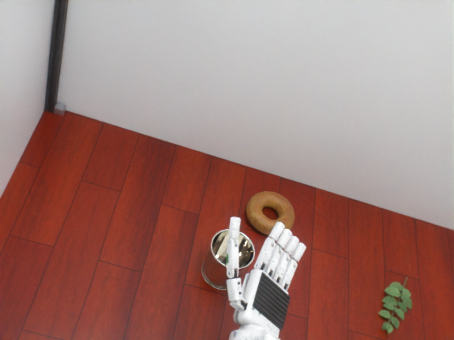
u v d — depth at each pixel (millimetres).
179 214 1254
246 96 1242
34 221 1151
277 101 1241
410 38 1094
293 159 1353
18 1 896
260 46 1151
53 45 1191
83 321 1057
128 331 1069
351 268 1292
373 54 1129
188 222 1248
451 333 1261
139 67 1227
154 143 1354
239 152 1361
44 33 1115
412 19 1067
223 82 1225
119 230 1190
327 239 1323
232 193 1328
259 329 896
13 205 1159
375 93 1192
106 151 1302
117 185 1255
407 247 1373
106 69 1242
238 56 1174
